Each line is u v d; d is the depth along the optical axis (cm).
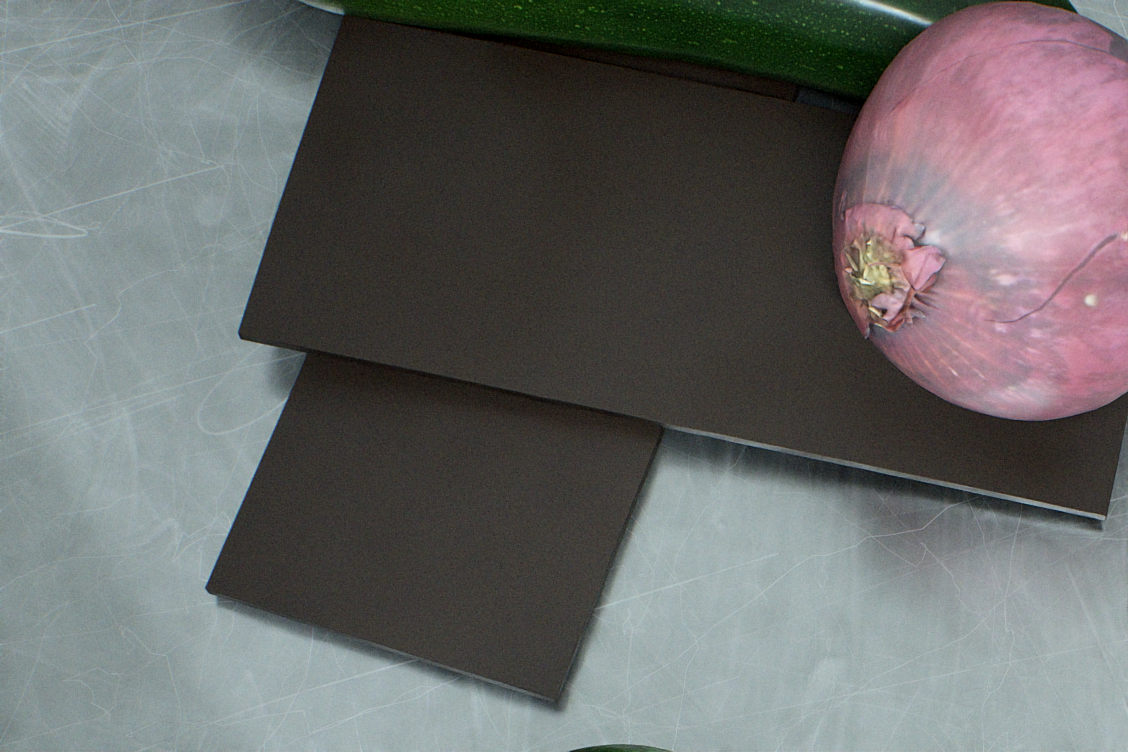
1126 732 48.8
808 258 50.9
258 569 49.6
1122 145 44.1
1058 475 49.8
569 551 49.6
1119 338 45.2
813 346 50.3
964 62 44.4
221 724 49.3
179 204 52.8
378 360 49.9
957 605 49.7
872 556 50.0
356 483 50.1
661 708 49.2
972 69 44.2
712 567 50.0
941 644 49.4
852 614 49.7
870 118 45.4
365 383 50.8
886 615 49.6
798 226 51.1
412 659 49.6
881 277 44.4
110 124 53.4
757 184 51.3
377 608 49.3
